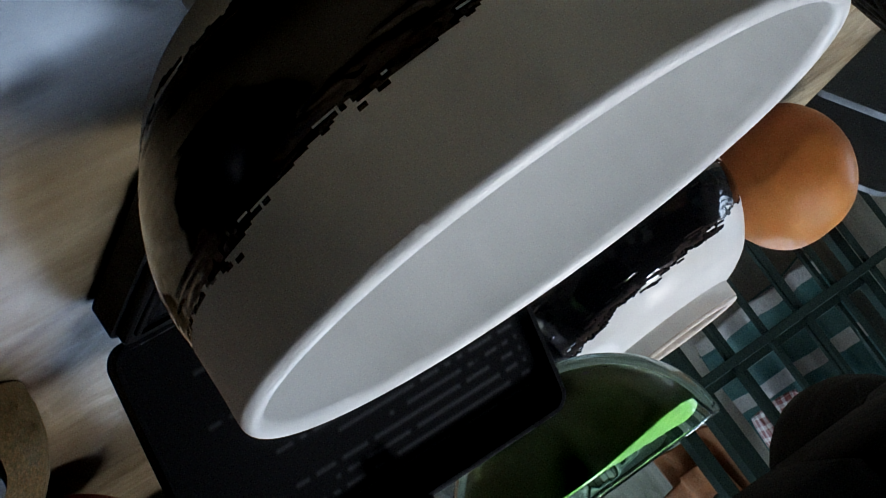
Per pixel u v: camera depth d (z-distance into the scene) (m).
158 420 0.414
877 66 2.454
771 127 0.800
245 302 0.238
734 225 0.731
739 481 4.166
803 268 3.846
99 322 0.419
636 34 0.230
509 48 0.226
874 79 2.443
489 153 0.223
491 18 0.227
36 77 0.277
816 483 0.063
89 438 0.516
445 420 0.467
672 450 4.301
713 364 4.214
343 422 0.447
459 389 0.471
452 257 0.334
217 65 0.238
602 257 0.694
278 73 0.231
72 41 0.275
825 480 0.063
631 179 0.338
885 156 2.651
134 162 0.341
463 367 0.473
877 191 2.622
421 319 0.326
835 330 3.835
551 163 0.340
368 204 0.225
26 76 0.274
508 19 0.227
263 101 0.231
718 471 2.963
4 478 0.212
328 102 0.227
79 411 0.480
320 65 0.228
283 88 0.230
